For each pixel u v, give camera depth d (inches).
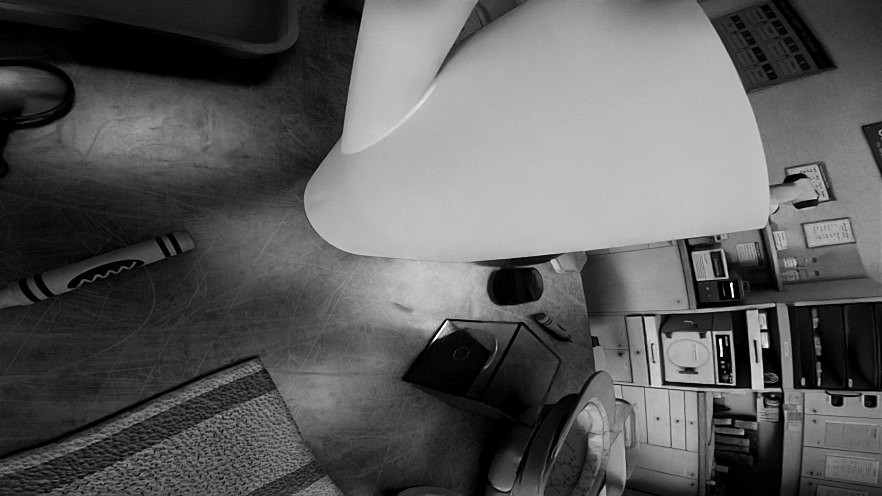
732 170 2.31
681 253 66.16
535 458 9.21
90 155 4.87
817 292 53.53
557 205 3.54
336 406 7.32
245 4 7.57
